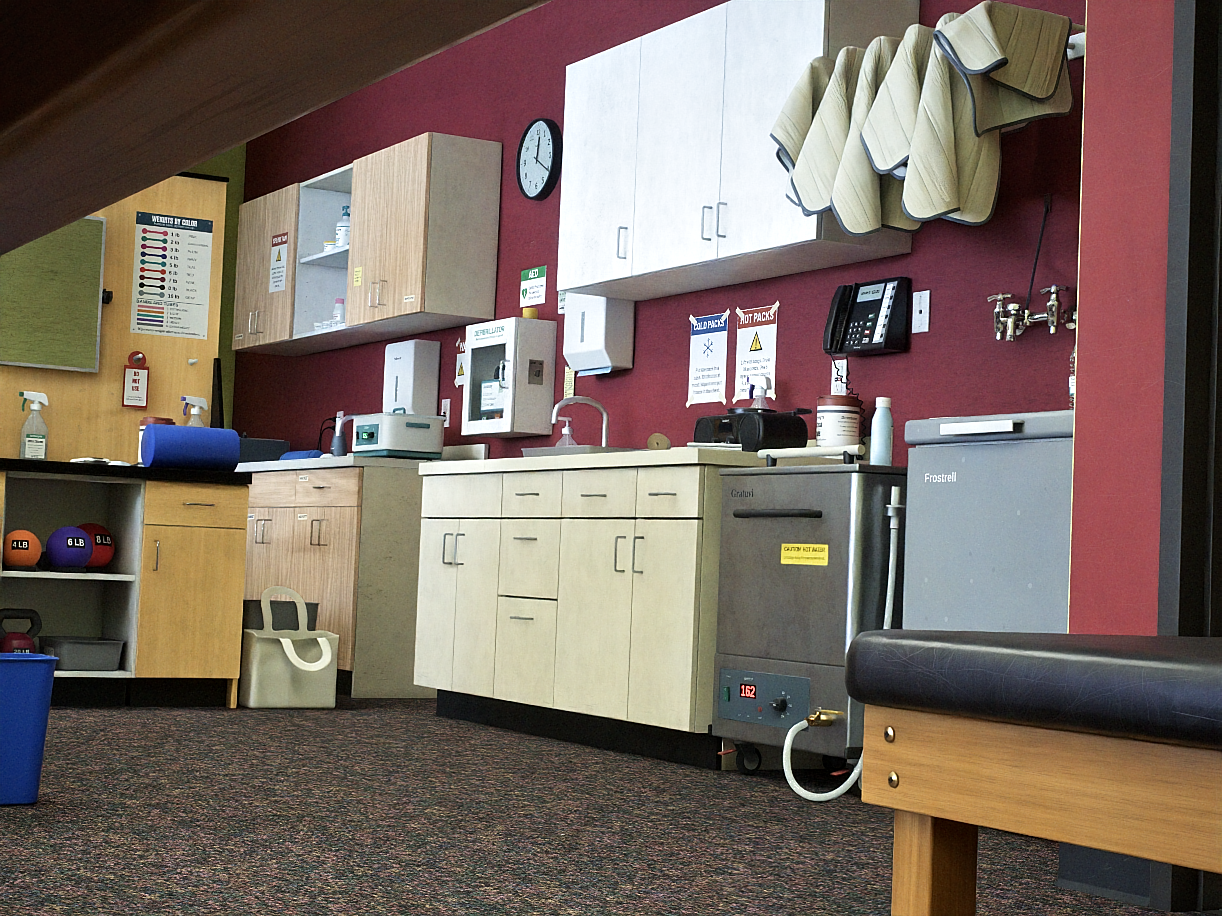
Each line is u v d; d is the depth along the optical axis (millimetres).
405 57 174
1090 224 3691
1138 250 3581
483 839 3948
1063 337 5201
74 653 6734
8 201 256
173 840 3762
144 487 6830
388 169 8223
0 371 6977
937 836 1825
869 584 4936
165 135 211
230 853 3630
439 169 7927
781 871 3688
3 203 258
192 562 6886
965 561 4509
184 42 173
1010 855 4031
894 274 5827
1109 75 3672
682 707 5490
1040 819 1669
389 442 7835
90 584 7107
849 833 4270
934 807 1786
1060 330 5212
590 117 6764
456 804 4492
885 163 5062
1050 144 5288
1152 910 3417
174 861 3511
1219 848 1501
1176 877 3412
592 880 3492
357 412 9188
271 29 166
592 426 7302
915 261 5747
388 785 4809
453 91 8507
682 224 6214
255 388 10364
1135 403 3565
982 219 4975
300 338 9043
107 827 3899
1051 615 4259
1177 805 1540
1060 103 5008
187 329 7308
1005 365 5388
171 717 6475
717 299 6633
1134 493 3553
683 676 5495
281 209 9263
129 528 6914
